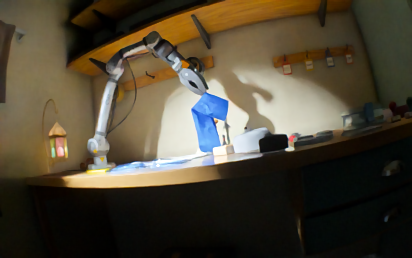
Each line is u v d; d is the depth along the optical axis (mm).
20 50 803
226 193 1122
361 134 431
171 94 1233
